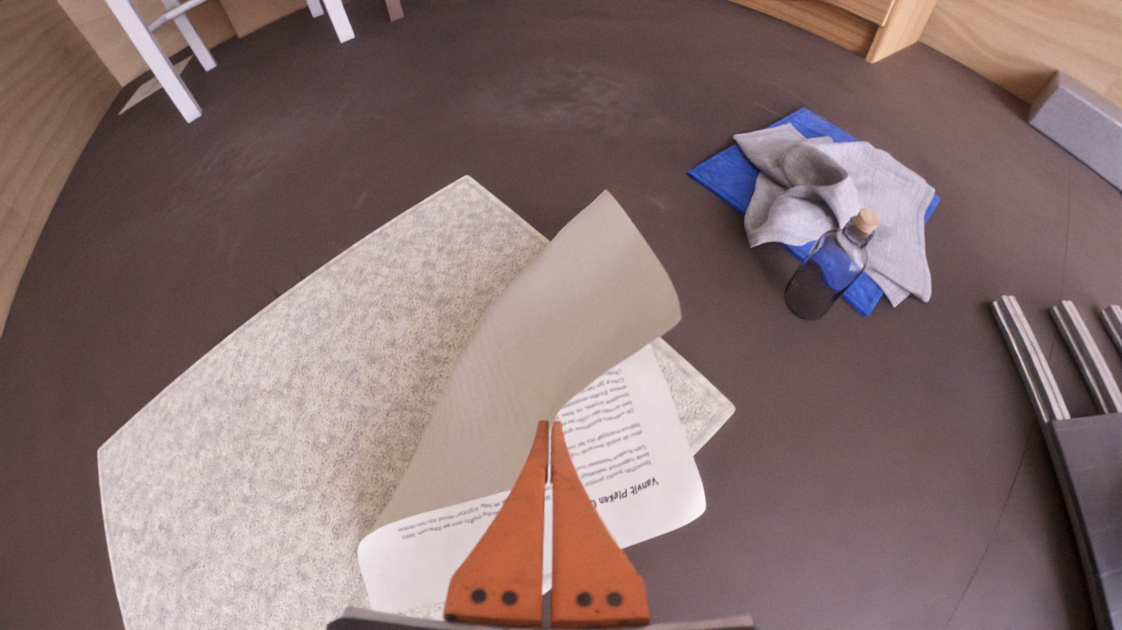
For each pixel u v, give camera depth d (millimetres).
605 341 191
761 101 445
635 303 194
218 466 242
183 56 1068
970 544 171
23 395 294
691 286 299
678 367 261
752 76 485
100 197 526
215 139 541
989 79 554
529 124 433
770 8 641
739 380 256
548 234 338
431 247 336
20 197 475
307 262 348
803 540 197
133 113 790
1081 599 128
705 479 225
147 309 342
